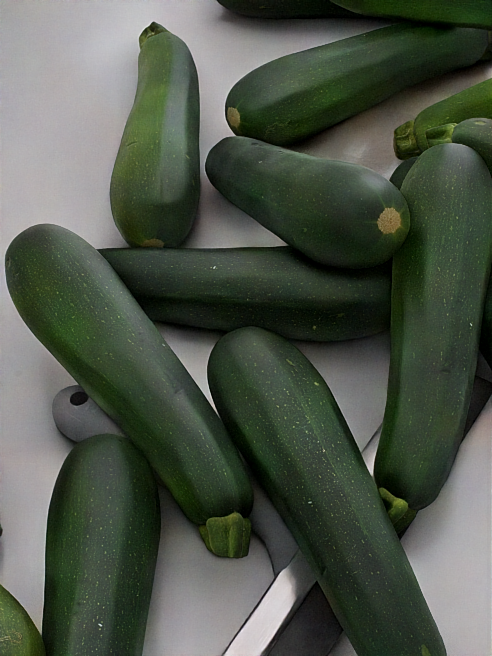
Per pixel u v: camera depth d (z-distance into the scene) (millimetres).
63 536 544
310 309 638
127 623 524
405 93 805
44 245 611
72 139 780
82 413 616
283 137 750
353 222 580
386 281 636
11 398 651
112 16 849
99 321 589
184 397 569
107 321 589
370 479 558
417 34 780
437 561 579
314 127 756
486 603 564
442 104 732
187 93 753
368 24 856
